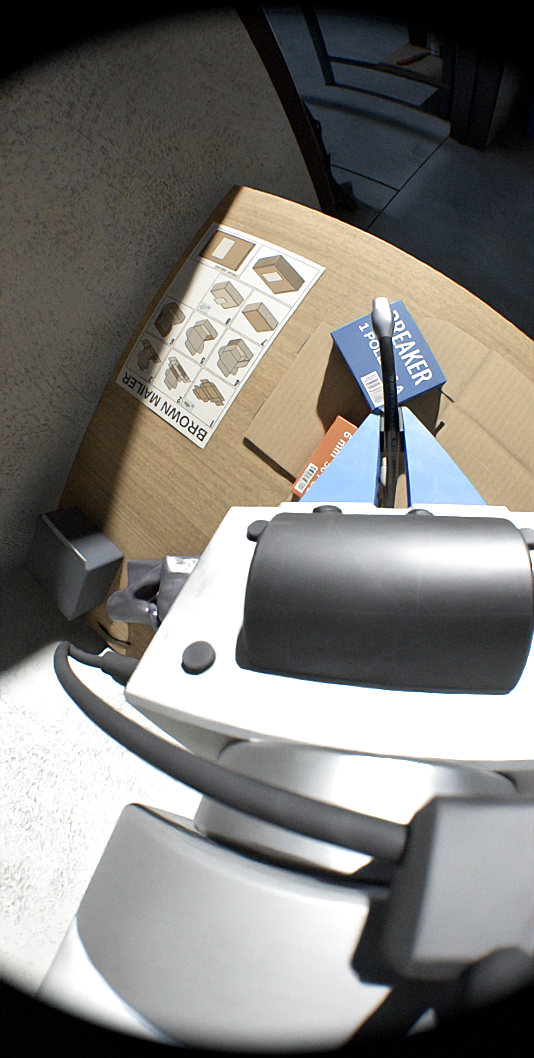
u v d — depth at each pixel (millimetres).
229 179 308
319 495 113
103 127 153
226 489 393
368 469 121
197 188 290
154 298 369
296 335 331
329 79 691
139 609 395
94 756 365
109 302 340
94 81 104
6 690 354
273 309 330
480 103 448
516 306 846
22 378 312
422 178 804
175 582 364
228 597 68
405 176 822
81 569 398
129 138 180
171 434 401
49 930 148
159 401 396
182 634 62
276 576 52
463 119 561
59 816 271
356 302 304
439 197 812
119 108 143
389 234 918
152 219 288
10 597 469
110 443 433
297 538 55
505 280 833
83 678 453
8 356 277
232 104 203
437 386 282
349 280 299
